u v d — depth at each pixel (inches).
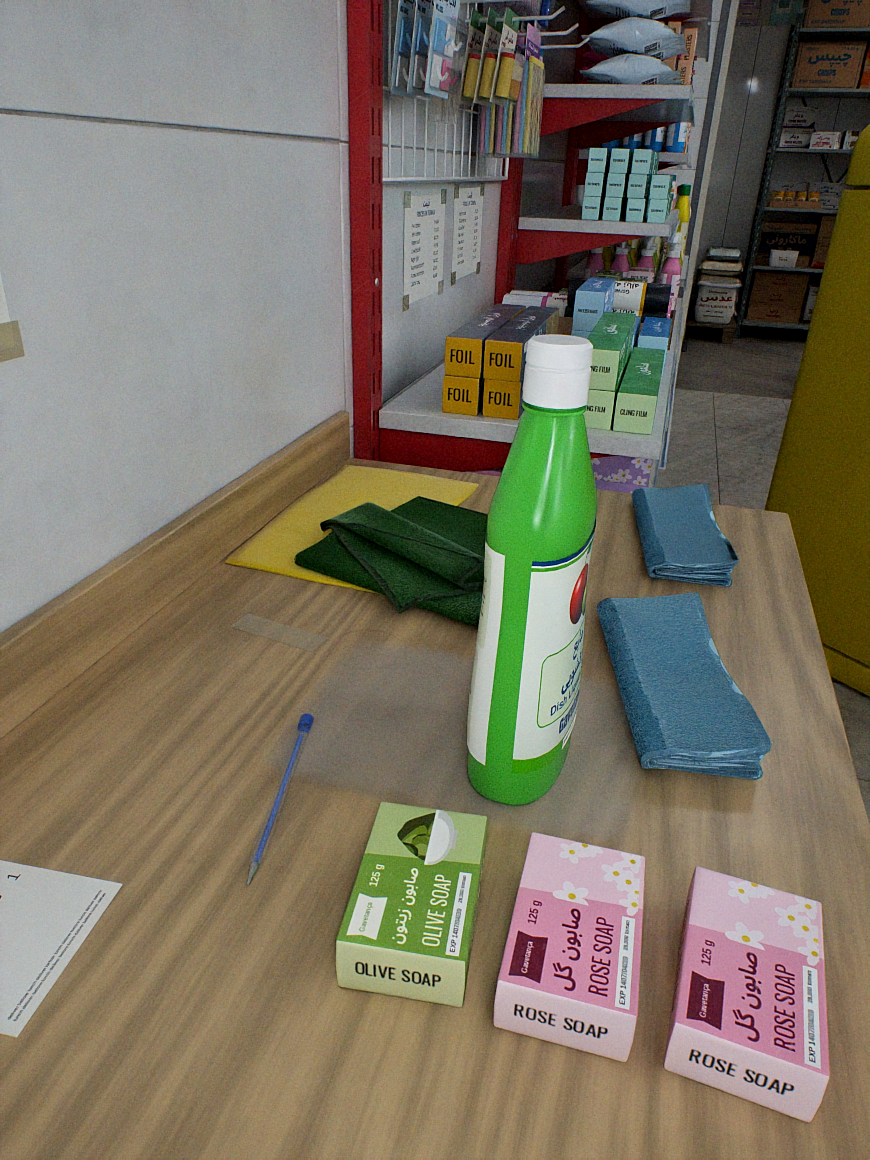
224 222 27.93
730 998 13.36
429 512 34.03
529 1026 13.82
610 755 20.72
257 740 20.89
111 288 22.90
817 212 239.69
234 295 29.30
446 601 26.63
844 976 15.23
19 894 16.30
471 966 15.18
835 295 75.55
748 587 29.49
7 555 20.68
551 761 18.57
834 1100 13.18
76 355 21.97
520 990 13.49
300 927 15.83
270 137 30.07
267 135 29.96
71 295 21.44
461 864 15.75
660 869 17.43
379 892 15.08
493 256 67.64
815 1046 12.66
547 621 16.69
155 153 23.84
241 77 27.56
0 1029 13.78
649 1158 12.32
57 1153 12.13
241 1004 14.36
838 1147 12.54
